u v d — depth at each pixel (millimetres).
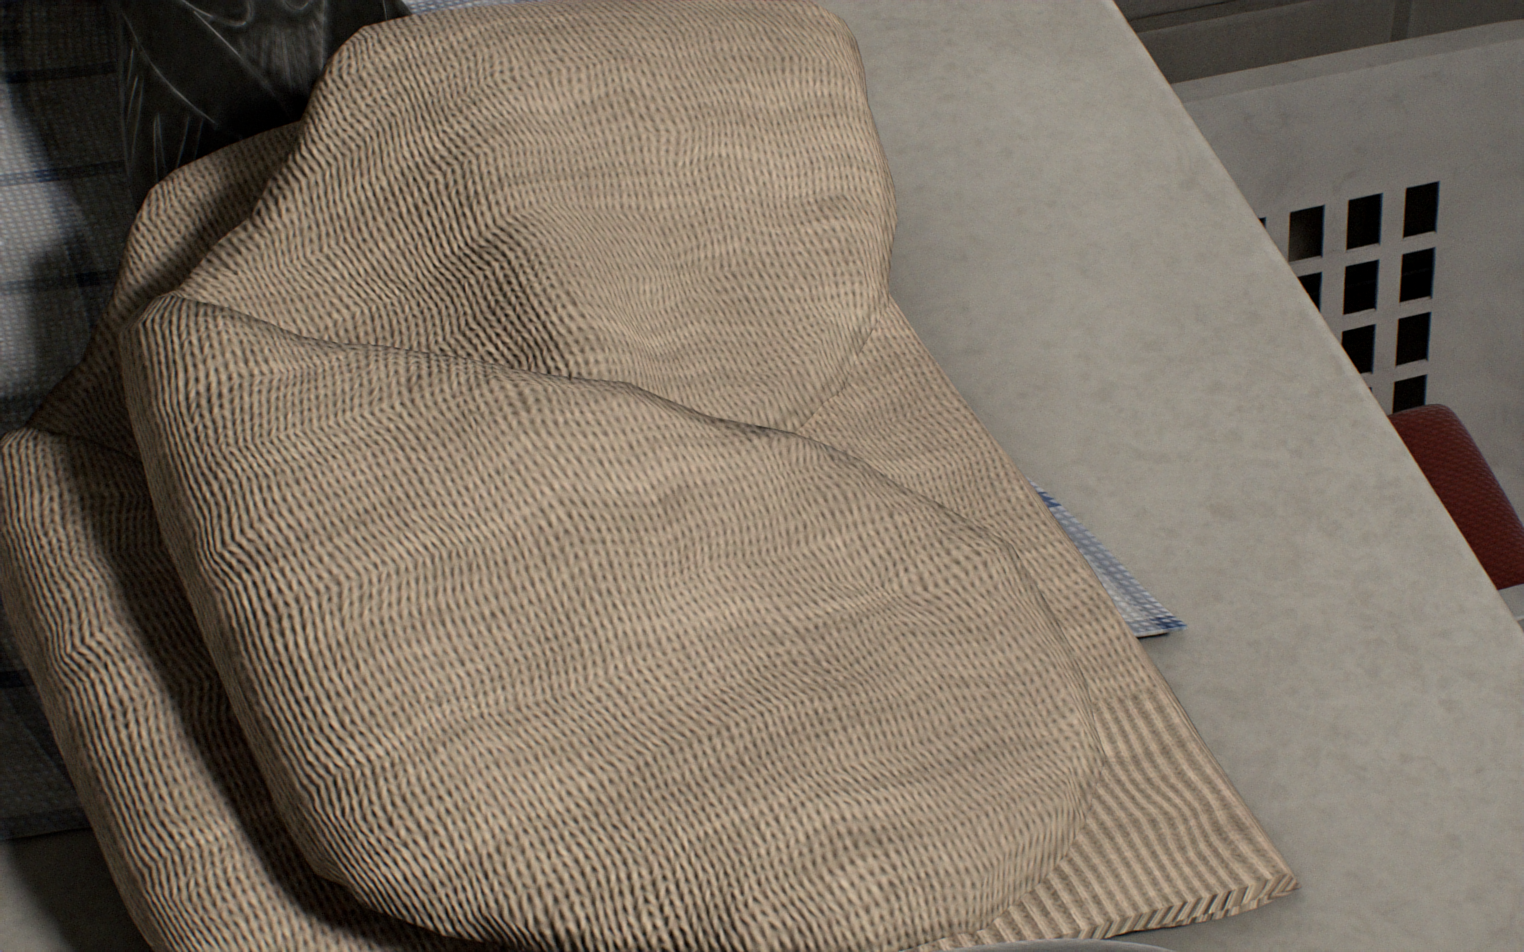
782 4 507
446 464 417
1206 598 466
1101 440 490
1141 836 418
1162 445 489
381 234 465
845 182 490
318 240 466
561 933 392
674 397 452
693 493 425
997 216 530
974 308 513
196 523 415
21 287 522
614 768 399
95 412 480
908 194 534
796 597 421
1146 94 553
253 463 415
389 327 460
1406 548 472
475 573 410
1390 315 1691
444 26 481
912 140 545
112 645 424
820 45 500
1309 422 492
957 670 418
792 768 401
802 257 480
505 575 410
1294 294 514
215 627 409
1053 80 556
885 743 405
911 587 428
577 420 425
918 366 489
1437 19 1760
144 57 522
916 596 427
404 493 414
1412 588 466
